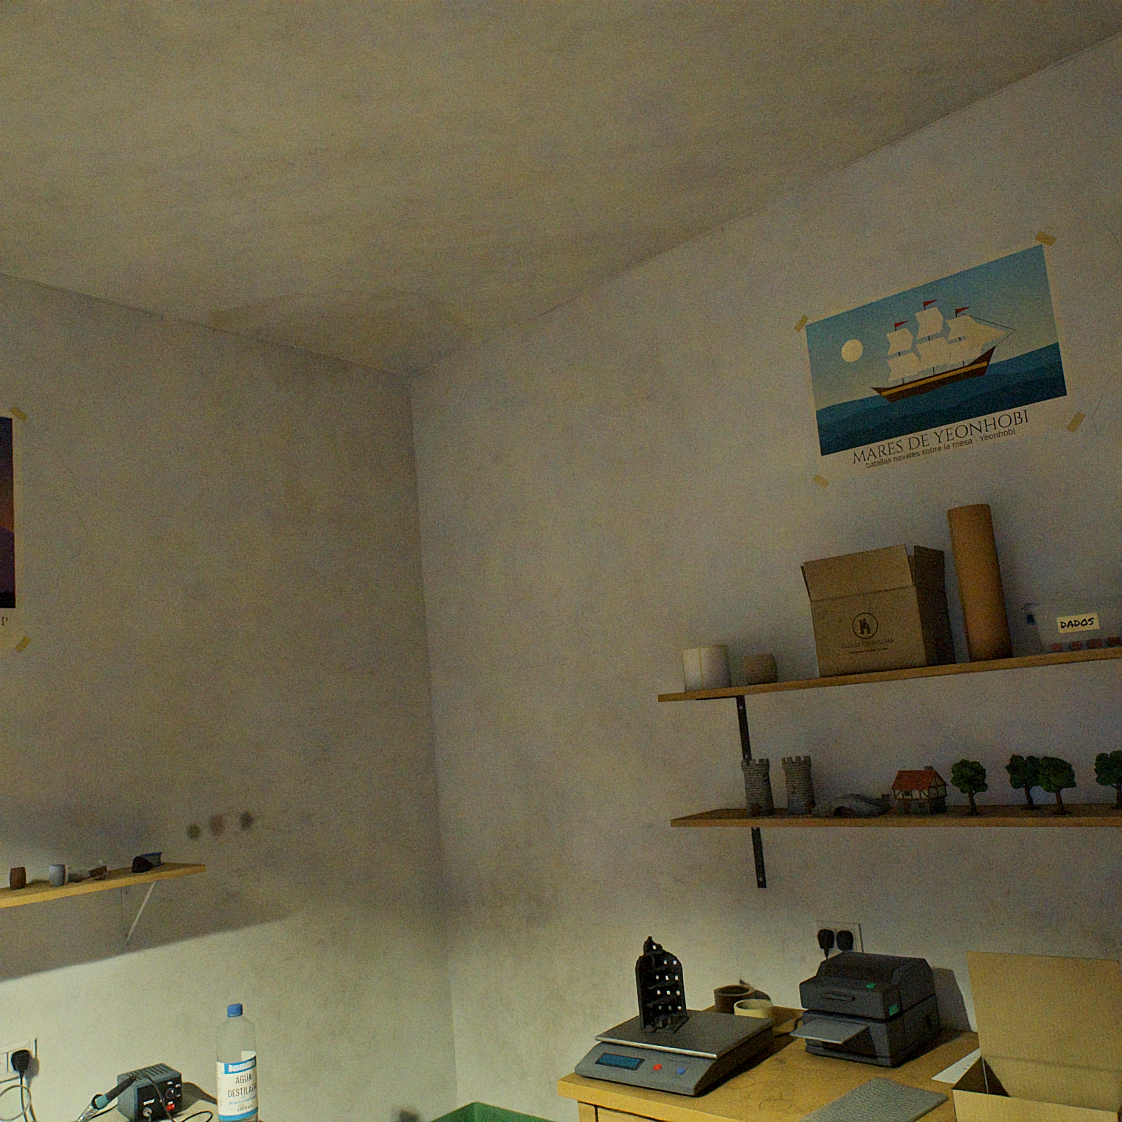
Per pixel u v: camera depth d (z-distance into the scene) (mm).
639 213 2618
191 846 2679
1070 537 2094
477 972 3158
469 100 2089
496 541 3221
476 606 3264
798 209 2569
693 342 2760
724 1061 2002
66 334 2665
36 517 2527
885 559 2134
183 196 2321
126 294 2752
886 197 2412
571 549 3008
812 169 2495
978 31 2043
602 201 2540
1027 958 1750
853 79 2156
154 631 2705
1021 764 2024
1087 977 1691
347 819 3055
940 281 2310
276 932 2818
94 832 2501
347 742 3103
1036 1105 1568
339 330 3127
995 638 2034
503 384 3245
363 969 3006
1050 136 2170
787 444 2547
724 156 2397
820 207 2527
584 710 2936
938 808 2102
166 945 2584
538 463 3120
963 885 2194
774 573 2550
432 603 3407
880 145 2421
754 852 2533
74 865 2452
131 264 2597
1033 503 2147
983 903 2164
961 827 2204
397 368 3482
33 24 1754
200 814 2713
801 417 2526
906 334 2356
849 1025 2016
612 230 2691
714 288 2725
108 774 2550
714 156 2392
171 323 2901
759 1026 2121
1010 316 2202
